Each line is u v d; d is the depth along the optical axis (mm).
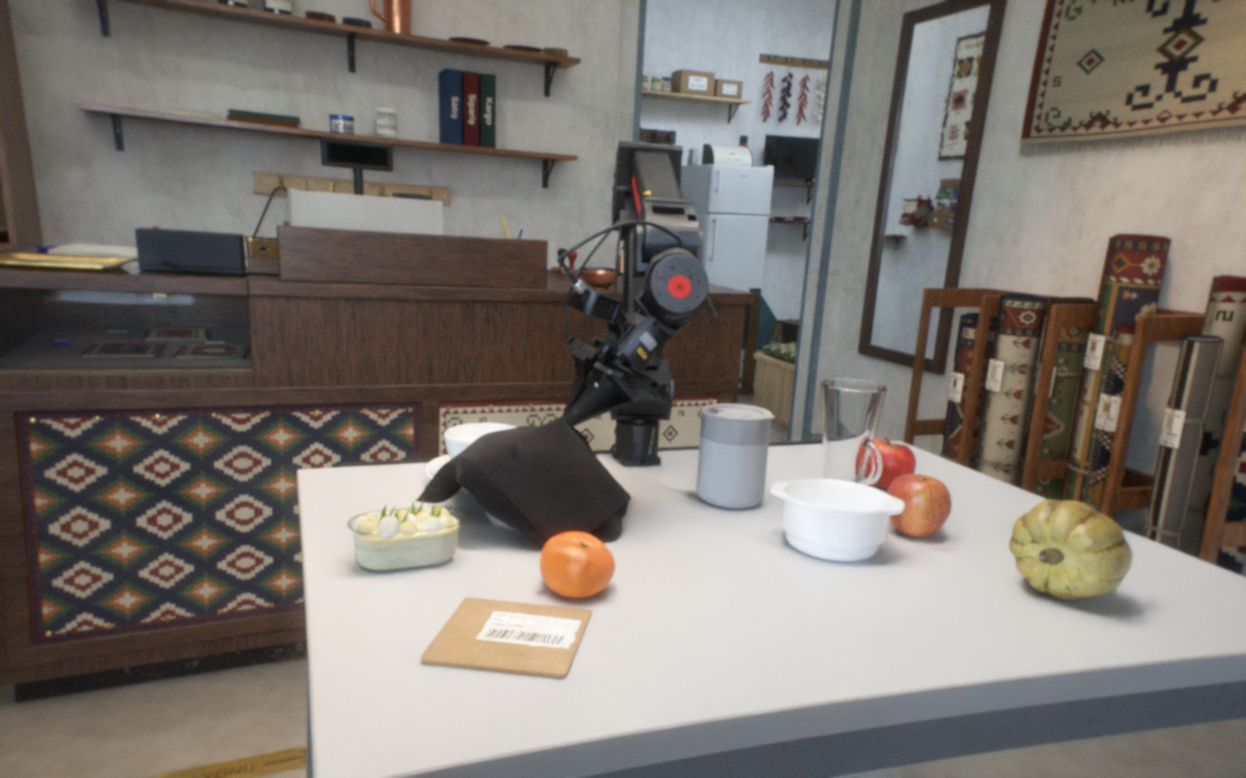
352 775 565
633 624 773
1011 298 3033
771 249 8252
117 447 1943
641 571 885
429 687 662
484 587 831
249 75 3242
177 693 2067
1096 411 2850
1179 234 2813
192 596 2063
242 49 3219
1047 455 3059
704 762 659
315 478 1120
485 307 2149
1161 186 2862
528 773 598
